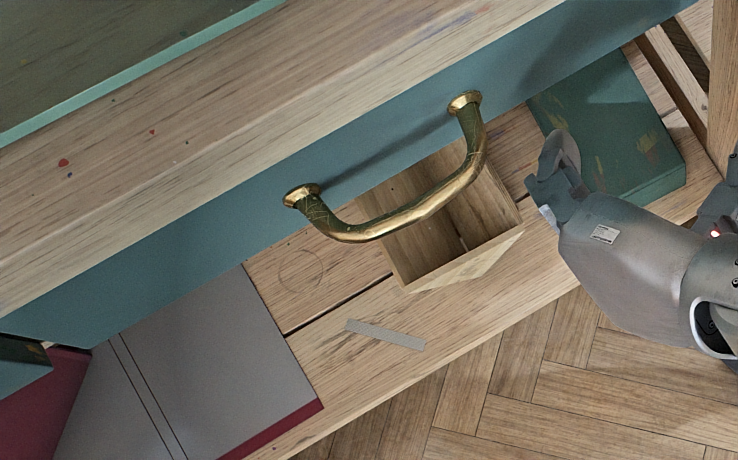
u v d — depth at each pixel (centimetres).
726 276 39.2
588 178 94.1
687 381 119.9
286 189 47.0
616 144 94.7
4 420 87.8
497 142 102.1
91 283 44.6
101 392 97.1
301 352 98.1
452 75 46.1
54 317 45.5
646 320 45.2
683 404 119.4
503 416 119.0
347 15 36.0
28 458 92.4
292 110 35.9
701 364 120.3
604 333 120.9
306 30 35.9
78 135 35.1
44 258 35.4
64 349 93.5
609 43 52.5
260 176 44.5
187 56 35.7
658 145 94.7
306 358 98.0
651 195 97.9
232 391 97.2
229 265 50.8
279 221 49.5
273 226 49.7
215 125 35.2
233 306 98.7
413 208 47.5
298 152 44.5
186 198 37.2
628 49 104.0
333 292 99.2
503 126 102.4
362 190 51.7
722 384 119.8
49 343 51.6
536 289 99.4
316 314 98.8
